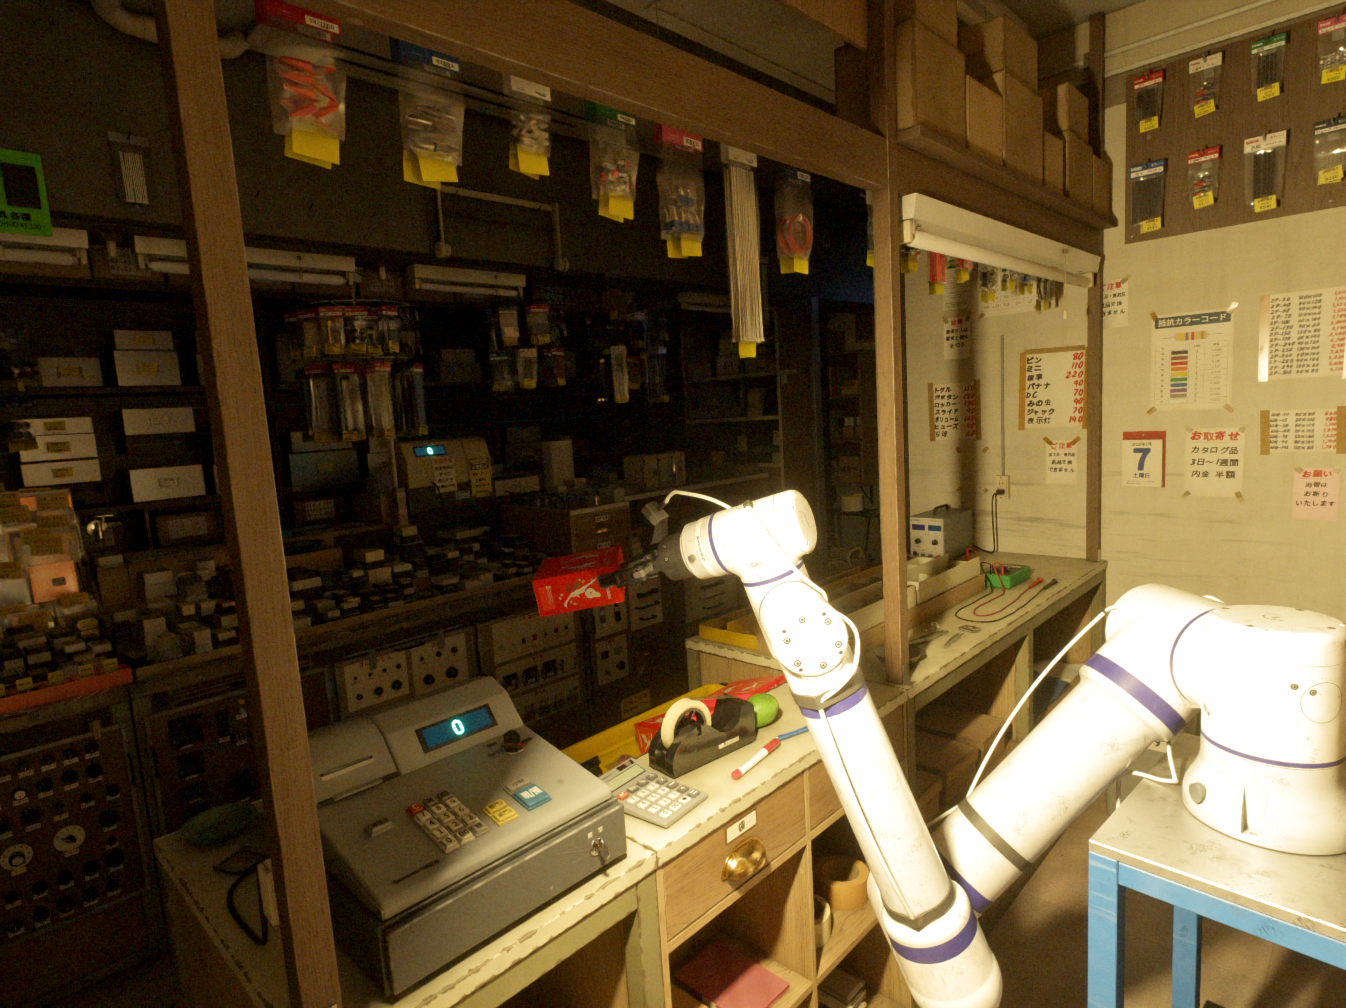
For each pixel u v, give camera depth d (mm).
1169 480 2385
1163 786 1146
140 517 3156
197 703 2048
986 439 2765
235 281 642
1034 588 2235
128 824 1950
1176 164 2257
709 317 5700
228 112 2162
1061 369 2559
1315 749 961
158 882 2039
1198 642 1077
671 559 1195
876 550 5726
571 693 2965
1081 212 2126
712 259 3677
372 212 2471
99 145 1954
